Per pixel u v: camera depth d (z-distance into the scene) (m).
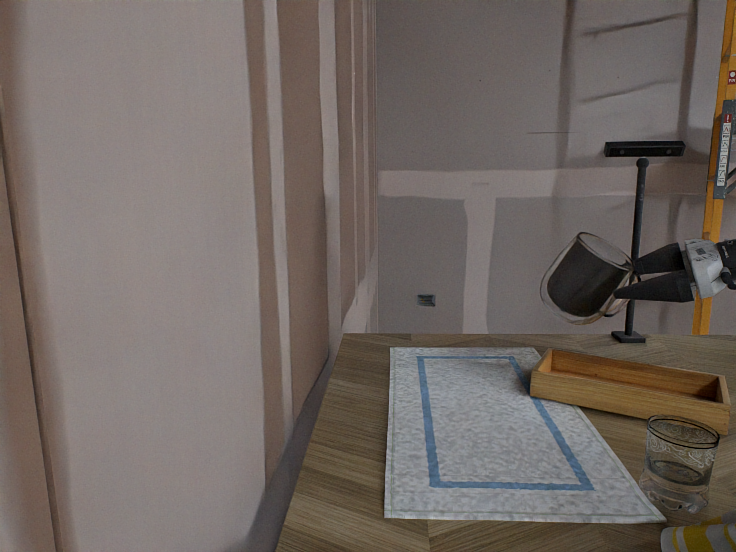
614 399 0.930
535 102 3.302
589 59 3.236
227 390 0.602
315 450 0.833
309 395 1.109
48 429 0.304
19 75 0.280
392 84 3.335
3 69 0.269
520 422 0.910
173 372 0.463
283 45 0.870
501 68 3.277
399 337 1.381
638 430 0.887
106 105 0.359
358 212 2.184
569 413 0.941
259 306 0.734
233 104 0.620
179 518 0.476
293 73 0.946
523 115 3.321
